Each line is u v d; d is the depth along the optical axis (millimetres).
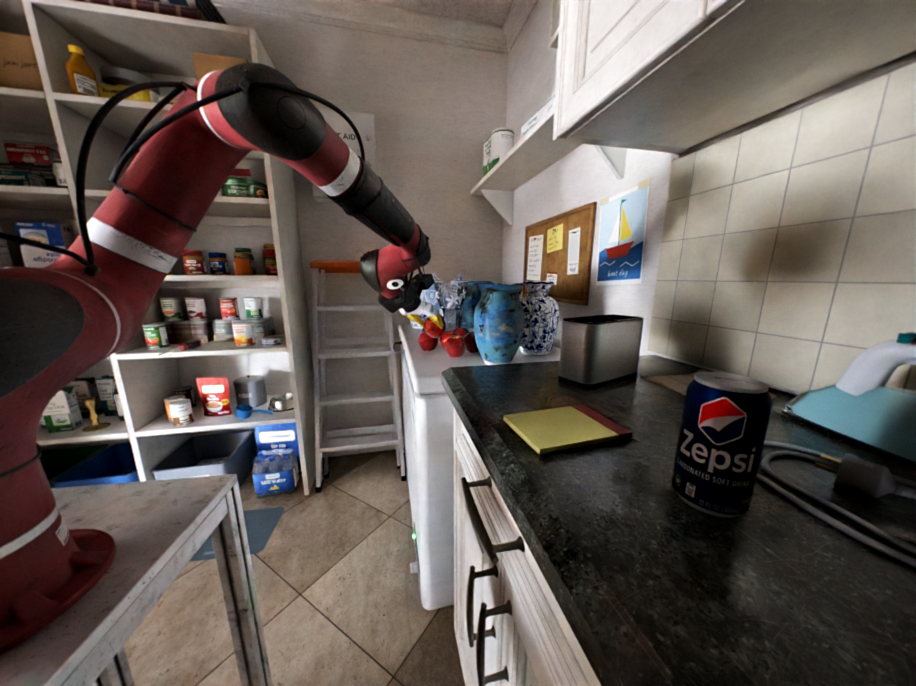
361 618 1069
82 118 1254
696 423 284
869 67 462
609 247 1053
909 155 444
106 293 429
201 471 1538
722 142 684
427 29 1653
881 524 278
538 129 1050
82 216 393
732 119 614
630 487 326
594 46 565
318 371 1681
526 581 395
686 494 298
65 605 362
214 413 1585
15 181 1247
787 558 244
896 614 203
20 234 1301
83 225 397
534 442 394
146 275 504
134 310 492
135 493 562
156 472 1492
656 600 212
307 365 1774
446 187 1858
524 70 1597
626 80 497
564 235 1299
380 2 1546
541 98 1445
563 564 249
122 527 485
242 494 1680
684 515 288
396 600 1129
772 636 191
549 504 302
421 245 757
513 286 929
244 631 652
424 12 1602
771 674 172
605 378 624
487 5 1562
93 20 1160
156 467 1516
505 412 508
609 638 198
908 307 451
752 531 270
